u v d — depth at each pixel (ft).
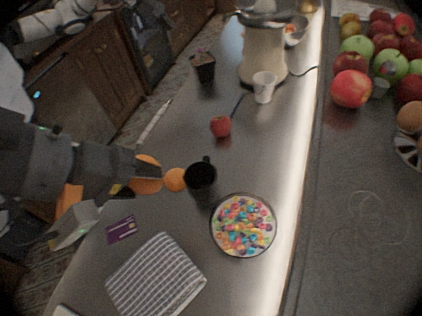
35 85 3.913
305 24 3.018
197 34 10.128
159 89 7.874
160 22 2.295
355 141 1.281
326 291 0.861
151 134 2.437
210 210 1.835
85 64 4.932
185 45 9.394
